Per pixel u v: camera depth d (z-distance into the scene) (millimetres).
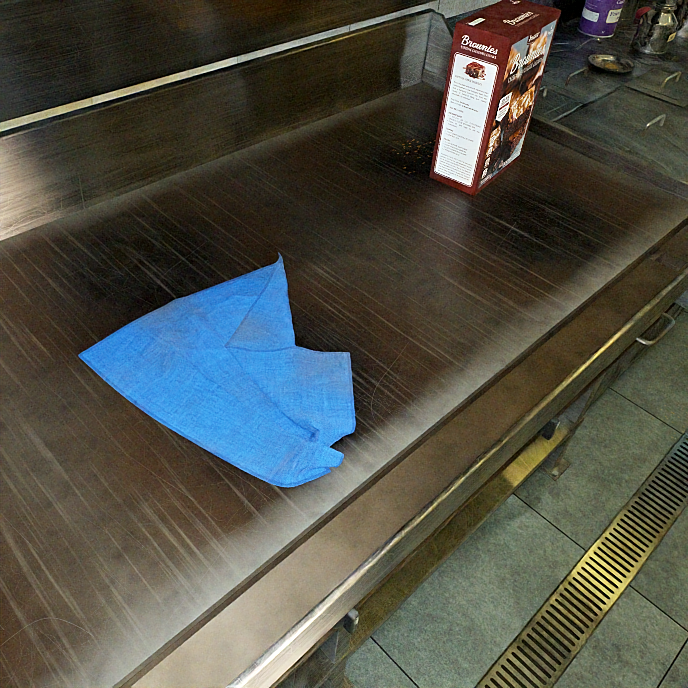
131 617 612
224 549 666
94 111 1008
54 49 951
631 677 1418
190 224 1075
